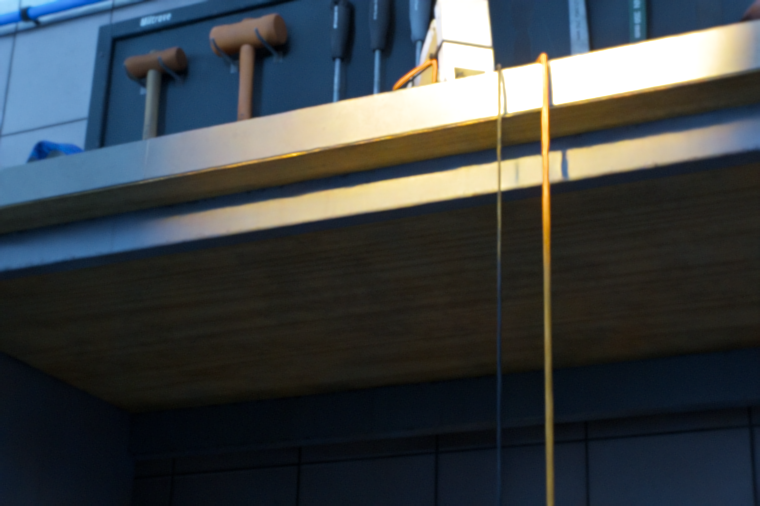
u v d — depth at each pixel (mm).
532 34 1994
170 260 1429
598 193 1252
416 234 1349
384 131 1168
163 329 1622
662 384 1643
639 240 1345
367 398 1799
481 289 1475
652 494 1704
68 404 1816
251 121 1231
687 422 1717
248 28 2153
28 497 1720
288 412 1840
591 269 1415
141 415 1936
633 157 1120
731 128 1094
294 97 2133
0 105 2416
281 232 1255
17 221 1350
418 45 2044
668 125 1118
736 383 1607
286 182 1252
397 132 1163
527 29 2001
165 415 1919
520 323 1566
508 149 1171
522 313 1537
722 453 1686
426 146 1179
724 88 1075
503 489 1785
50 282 1496
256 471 1945
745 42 1059
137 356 1716
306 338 1635
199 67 2235
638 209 1280
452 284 1465
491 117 1131
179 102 2226
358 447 1893
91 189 1282
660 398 1638
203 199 1287
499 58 2003
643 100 1096
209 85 2213
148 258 1426
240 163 1222
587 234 1336
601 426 1761
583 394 1679
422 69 1592
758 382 1597
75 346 1688
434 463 1838
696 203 1265
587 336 1598
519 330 1587
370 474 1871
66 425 1807
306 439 1816
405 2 2110
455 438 1838
